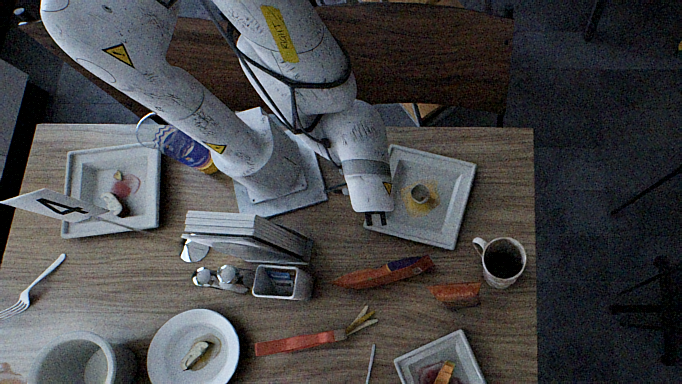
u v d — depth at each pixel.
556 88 1.421
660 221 1.323
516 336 0.505
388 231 0.515
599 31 1.468
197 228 0.407
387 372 0.497
